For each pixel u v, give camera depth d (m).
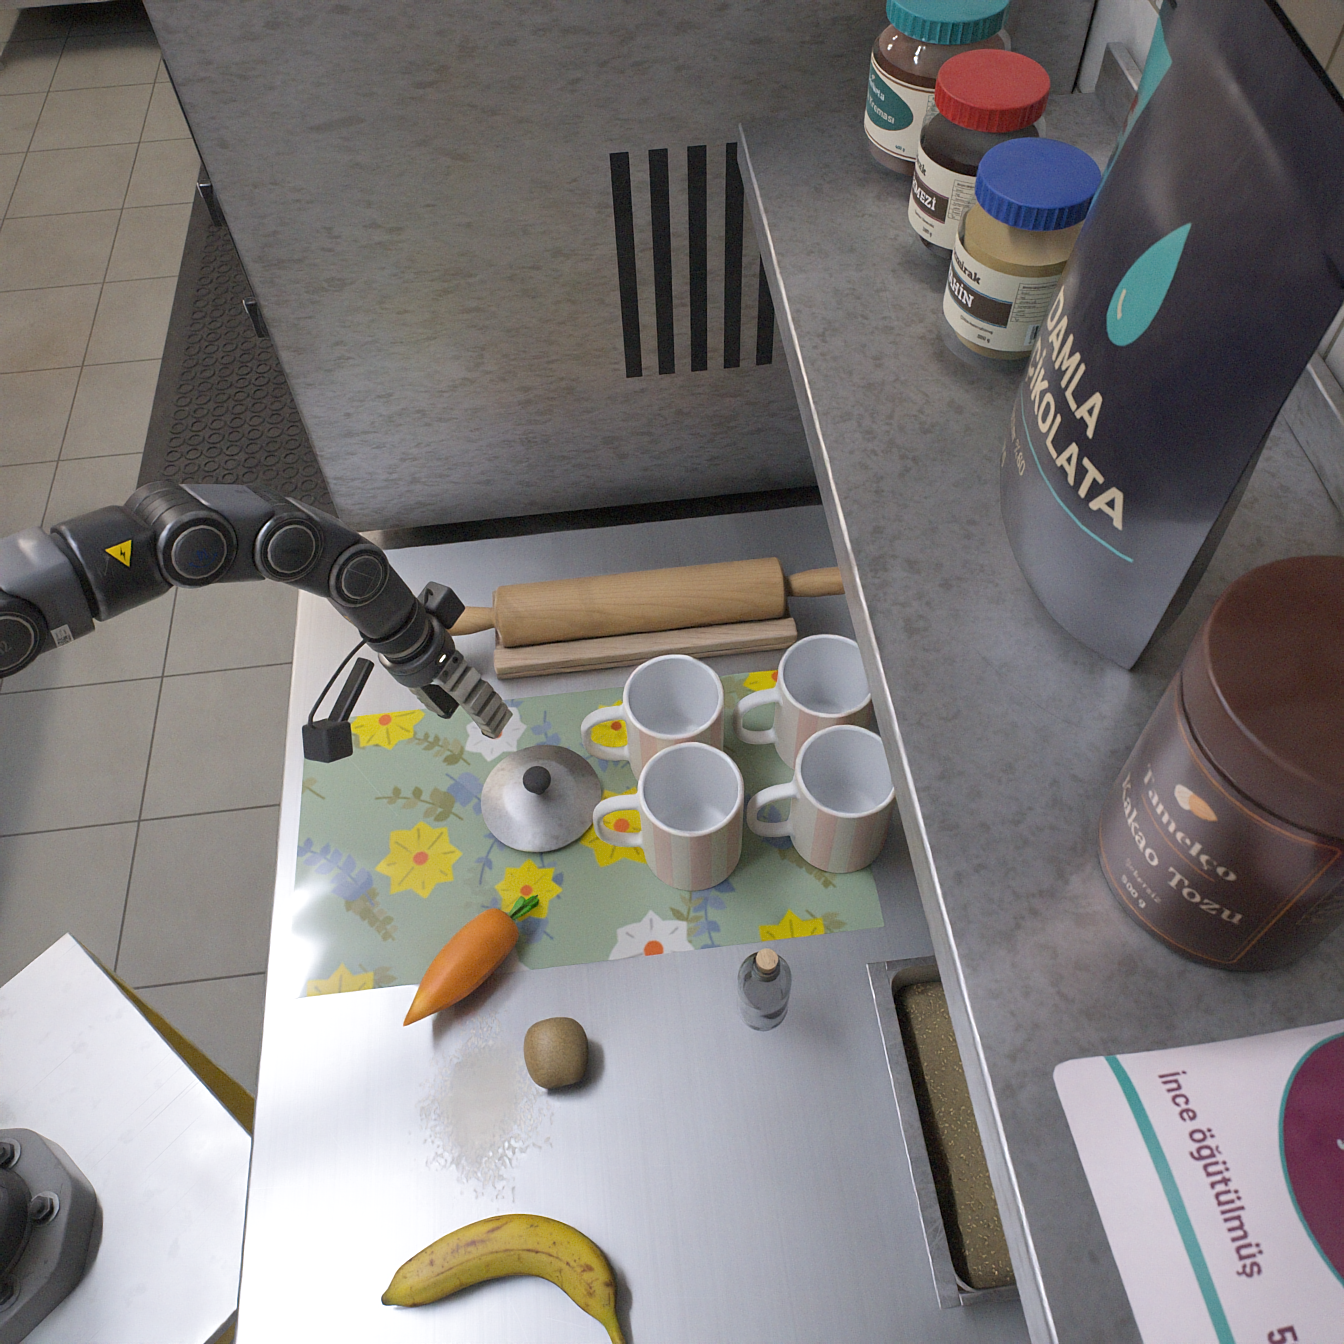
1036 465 0.543
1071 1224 0.426
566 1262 0.782
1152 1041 0.462
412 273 0.965
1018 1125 0.446
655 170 0.916
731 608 1.072
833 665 1.014
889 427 0.657
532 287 0.990
